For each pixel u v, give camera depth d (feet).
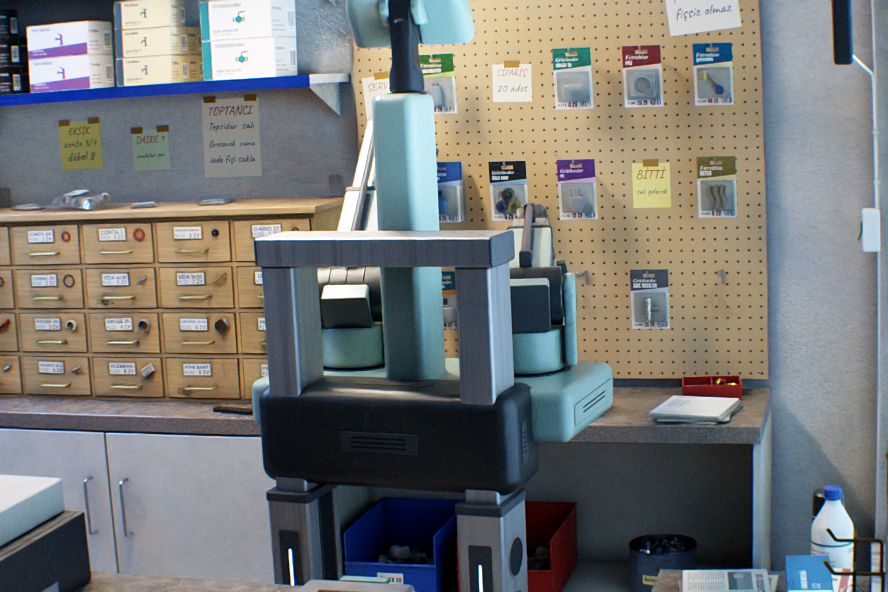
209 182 12.146
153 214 11.376
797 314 11.084
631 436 10.203
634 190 11.189
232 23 11.114
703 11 10.856
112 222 11.517
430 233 8.202
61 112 12.407
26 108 12.490
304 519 8.492
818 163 10.878
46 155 12.503
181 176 12.203
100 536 11.408
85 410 11.418
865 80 10.697
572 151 11.270
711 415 10.098
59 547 6.891
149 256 11.465
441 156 11.538
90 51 11.495
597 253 11.337
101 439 11.273
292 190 11.971
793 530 11.330
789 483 11.285
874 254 10.868
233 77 11.170
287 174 11.962
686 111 11.004
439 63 11.143
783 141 10.922
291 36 11.345
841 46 7.190
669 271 11.215
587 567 11.539
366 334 9.074
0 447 11.531
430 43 8.648
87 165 12.410
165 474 11.173
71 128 12.399
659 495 11.484
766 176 10.993
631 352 11.382
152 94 11.190
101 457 11.297
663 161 11.104
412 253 8.042
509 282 8.205
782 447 11.260
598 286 11.373
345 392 8.363
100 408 11.472
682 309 11.232
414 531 11.948
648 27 10.982
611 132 11.172
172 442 11.116
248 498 11.020
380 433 8.268
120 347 11.648
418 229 8.445
